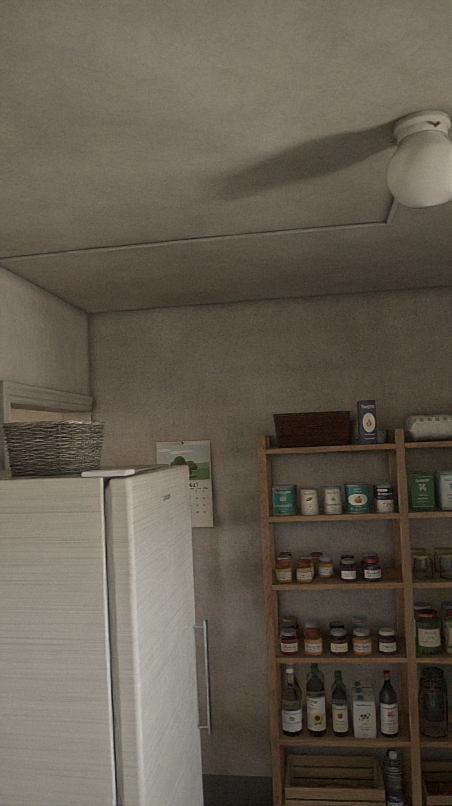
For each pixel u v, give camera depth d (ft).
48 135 4.118
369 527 9.003
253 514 9.275
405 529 7.971
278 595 9.147
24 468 4.615
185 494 5.744
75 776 4.000
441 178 3.938
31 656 4.094
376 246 6.947
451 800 7.712
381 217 6.008
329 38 3.216
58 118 3.906
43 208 5.399
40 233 6.032
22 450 4.602
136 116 3.935
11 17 2.929
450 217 6.070
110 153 4.430
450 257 7.495
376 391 9.101
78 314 9.436
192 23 3.053
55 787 4.016
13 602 4.135
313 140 4.368
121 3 2.880
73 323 9.215
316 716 8.094
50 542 4.118
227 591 9.267
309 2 2.930
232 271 7.751
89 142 4.249
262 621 9.161
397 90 3.745
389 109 3.971
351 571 8.138
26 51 3.202
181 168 4.738
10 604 4.137
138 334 9.715
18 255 6.687
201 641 9.283
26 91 3.578
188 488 5.894
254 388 9.383
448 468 8.880
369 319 9.178
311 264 7.582
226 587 9.273
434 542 8.849
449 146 3.920
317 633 8.197
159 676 4.486
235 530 9.302
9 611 4.136
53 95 3.639
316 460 9.178
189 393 9.534
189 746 5.318
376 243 6.836
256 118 4.030
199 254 6.979
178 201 5.398
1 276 7.067
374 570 8.089
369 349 9.152
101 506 4.082
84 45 3.183
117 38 3.141
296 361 9.309
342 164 4.782
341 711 8.054
